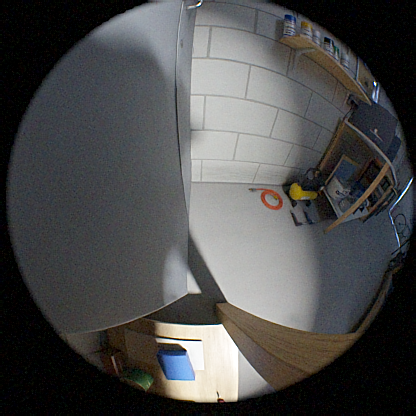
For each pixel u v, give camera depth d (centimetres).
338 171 77.4
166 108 18.5
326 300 43.5
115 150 7.5
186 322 43.7
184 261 48.9
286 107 56.4
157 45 6.9
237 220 86.0
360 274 45.8
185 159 53.7
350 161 65.9
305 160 88.5
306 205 98.6
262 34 20.6
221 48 31.7
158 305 13.6
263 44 26.4
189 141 67.5
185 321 44.1
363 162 77.4
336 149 74.1
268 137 75.3
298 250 72.0
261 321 17.4
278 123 66.2
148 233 14.7
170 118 22.4
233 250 72.5
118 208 8.4
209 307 50.5
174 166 31.1
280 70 37.9
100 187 6.2
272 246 74.5
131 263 9.5
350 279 47.4
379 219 91.3
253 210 92.0
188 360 17.5
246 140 77.8
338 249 69.0
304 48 17.0
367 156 68.4
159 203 19.8
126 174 9.6
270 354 5.1
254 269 65.1
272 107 58.2
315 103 48.8
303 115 58.2
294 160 89.3
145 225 13.9
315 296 48.2
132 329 25.0
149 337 24.0
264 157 88.4
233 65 40.0
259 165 94.7
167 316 44.6
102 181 6.4
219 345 25.6
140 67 6.6
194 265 65.5
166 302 17.6
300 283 56.7
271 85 46.9
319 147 76.1
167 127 21.2
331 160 84.9
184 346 23.8
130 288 8.2
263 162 92.2
